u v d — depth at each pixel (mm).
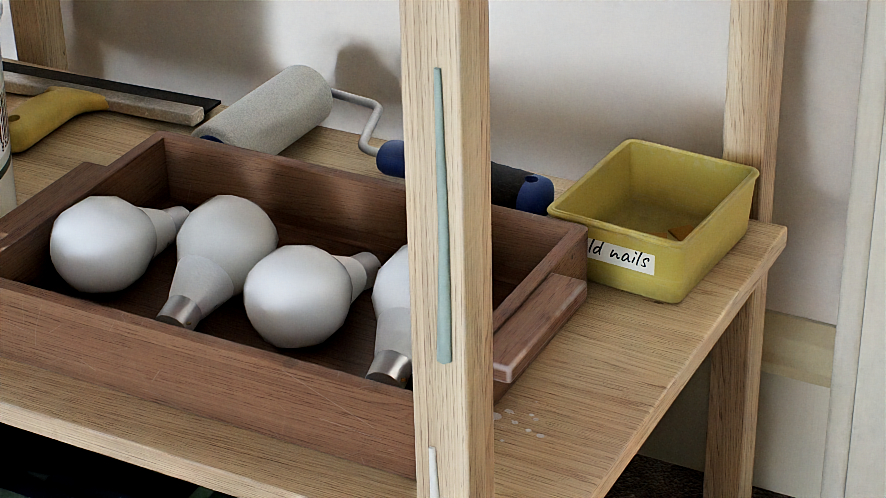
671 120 1279
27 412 1029
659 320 1094
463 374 826
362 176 1152
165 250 1169
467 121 769
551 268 1052
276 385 979
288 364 971
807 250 1275
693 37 1242
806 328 1295
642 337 1078
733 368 1261
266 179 1182
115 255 1092
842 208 1247
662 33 1251
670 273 1095
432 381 836
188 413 1022
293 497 958
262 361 976
